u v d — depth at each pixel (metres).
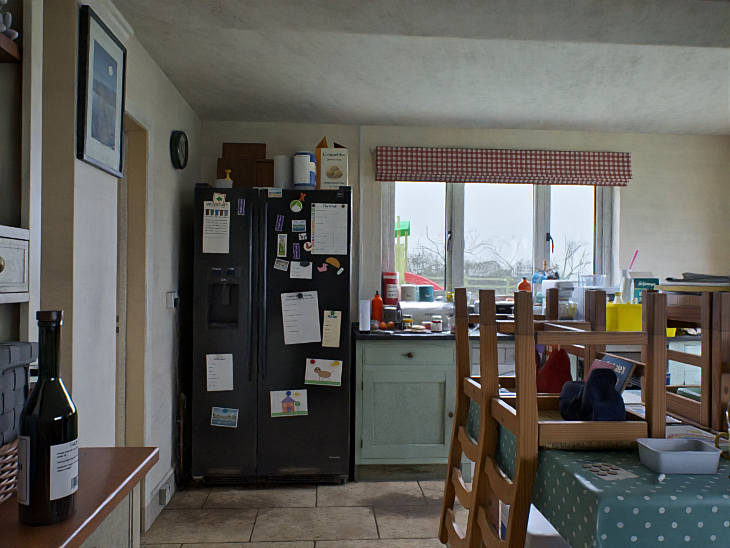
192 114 3.832
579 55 2.848
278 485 3.522
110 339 1.855
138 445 2.849
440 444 3.592
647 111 3.775
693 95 3.442
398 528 2.931
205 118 4.045
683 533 1.326
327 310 3.431
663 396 1.670
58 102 1.575
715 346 1.846
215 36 2.666
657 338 1.669
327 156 3.716
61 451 0.824
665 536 1.324
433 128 4.212
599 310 2.035
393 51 2.821
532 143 4.262
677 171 4.338
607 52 2.808
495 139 4.243
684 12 1.776
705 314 1.891
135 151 2.847
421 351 3.582
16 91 1.163
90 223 1.688
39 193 1.179
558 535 2.044
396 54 2.859
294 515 3.079
